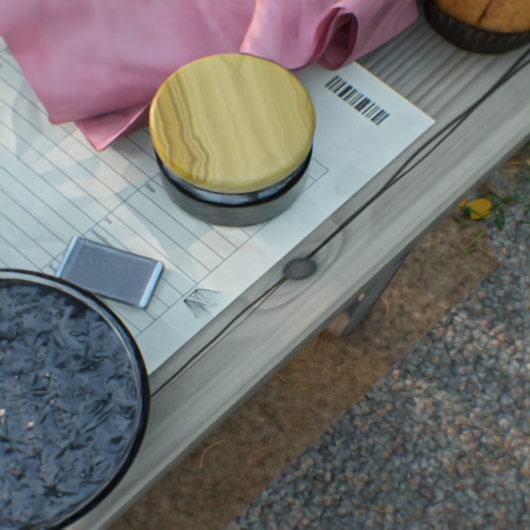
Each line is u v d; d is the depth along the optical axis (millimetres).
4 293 353
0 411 340
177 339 407
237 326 411
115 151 434
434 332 1205
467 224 1254
